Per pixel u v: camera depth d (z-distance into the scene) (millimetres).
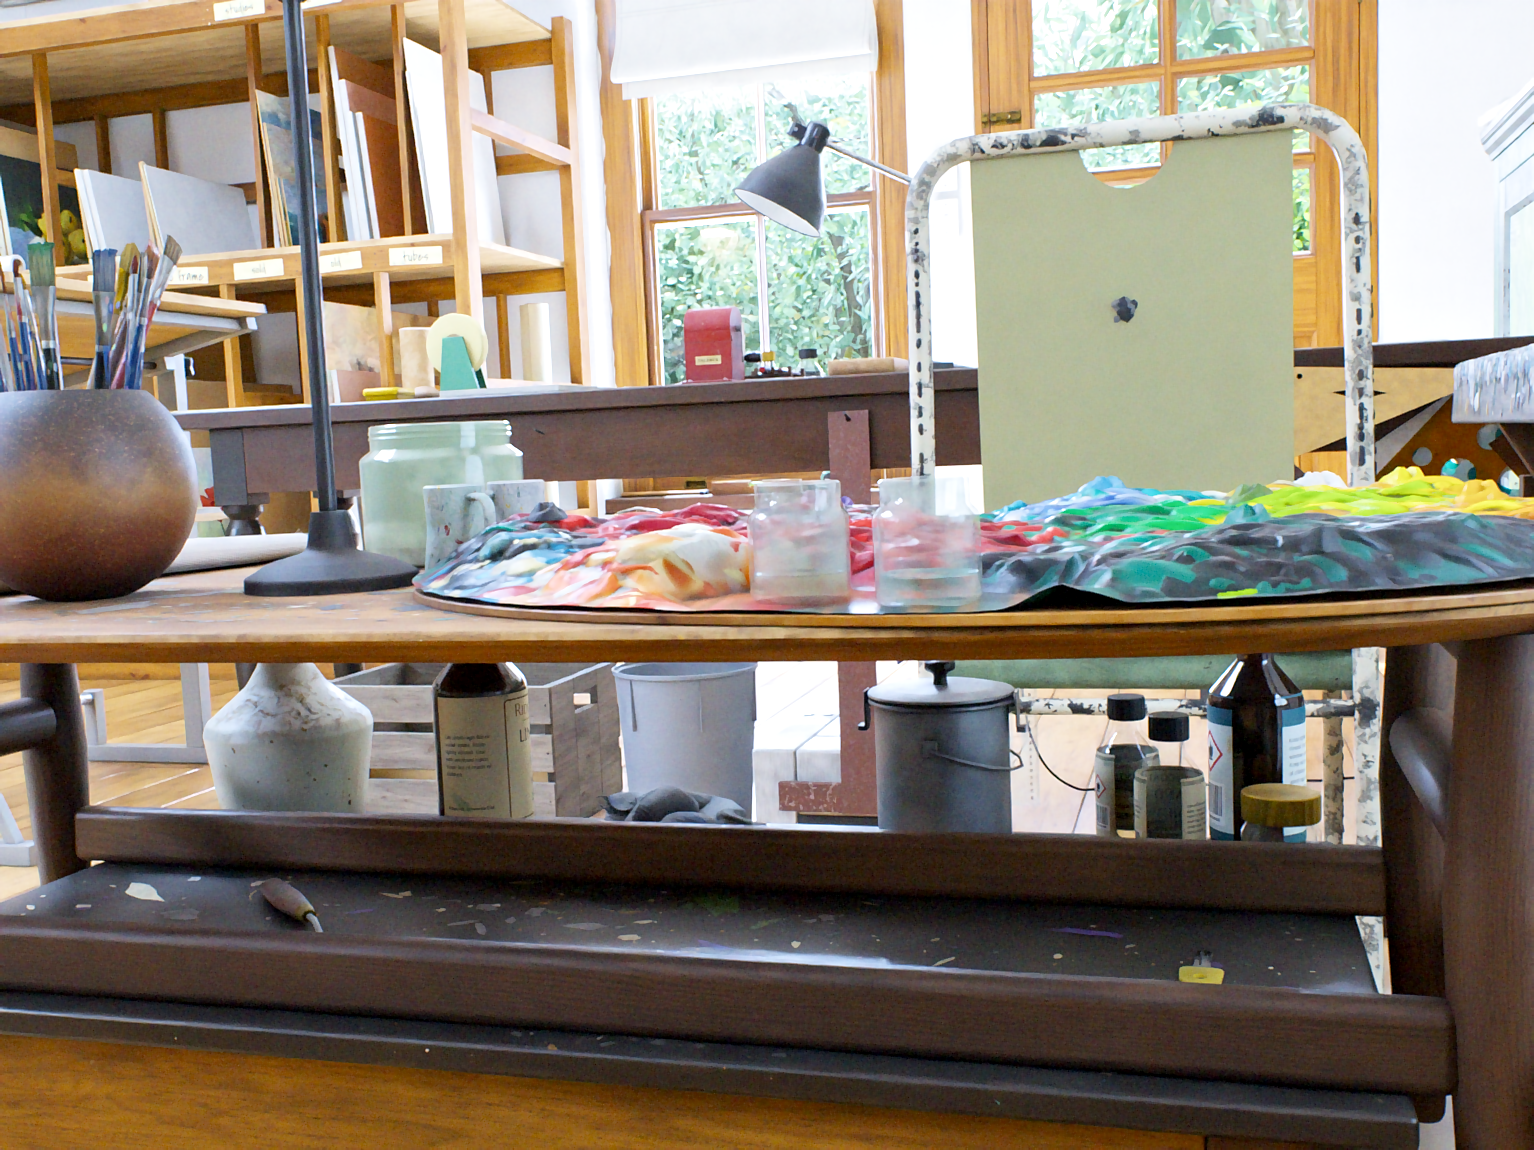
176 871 1116
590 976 760
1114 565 602
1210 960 830
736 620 612
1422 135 4218
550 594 677
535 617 666
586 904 989
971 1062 713
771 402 2267
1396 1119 641
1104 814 1051
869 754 2261
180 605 815
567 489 5056
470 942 790
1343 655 1336
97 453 835
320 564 858
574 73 4875
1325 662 1337
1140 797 977
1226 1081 681
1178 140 1263
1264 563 587
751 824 1088
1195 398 1298
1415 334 4274
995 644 589
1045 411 1336
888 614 589
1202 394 1296
